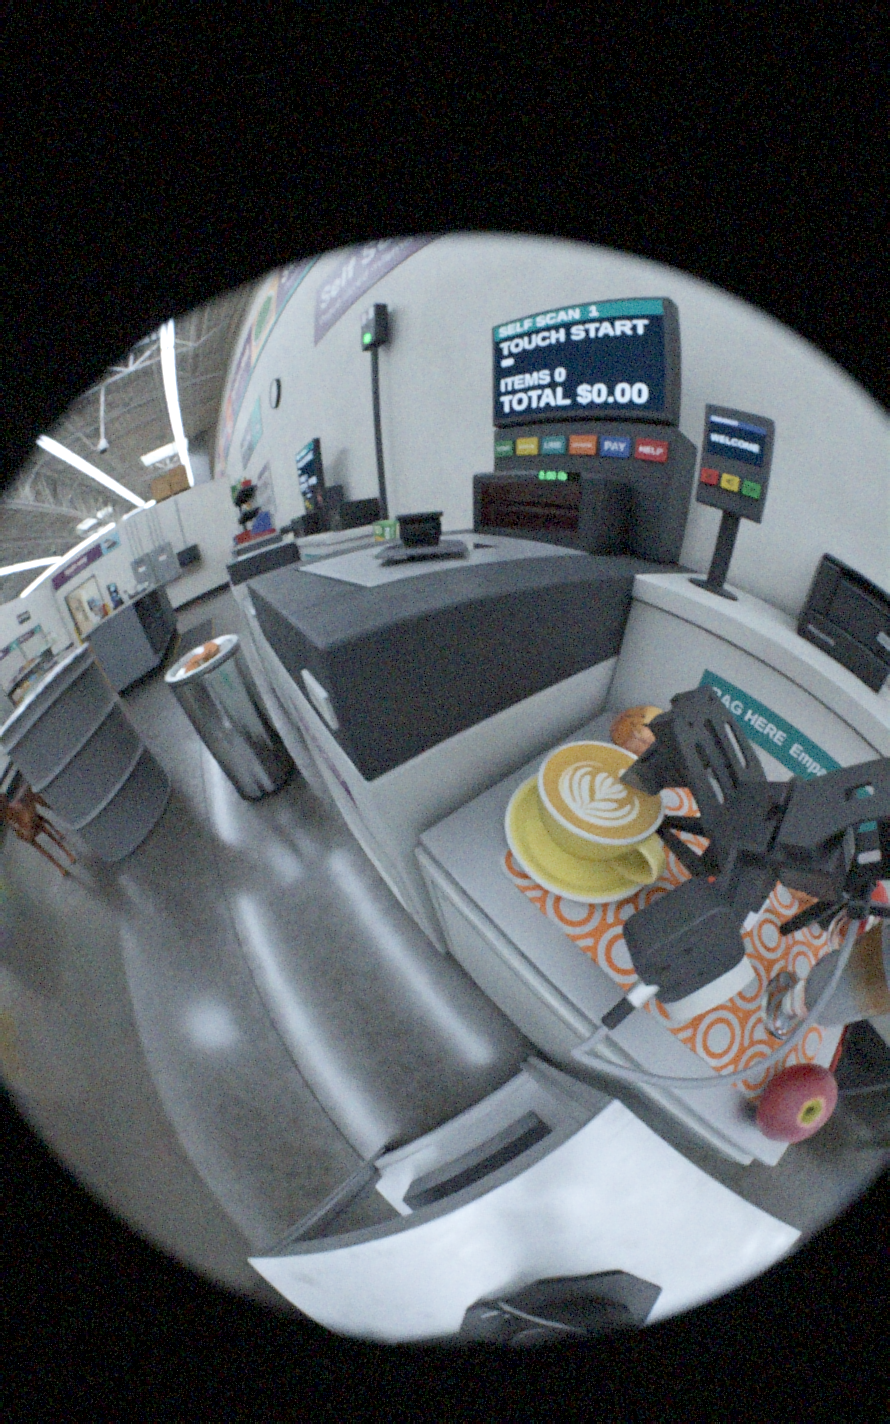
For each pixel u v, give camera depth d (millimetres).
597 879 269
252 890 914
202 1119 386
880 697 189
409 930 860
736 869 118
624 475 343
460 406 524
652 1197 108
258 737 1029
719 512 351
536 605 250
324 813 1127
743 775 145
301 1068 578
